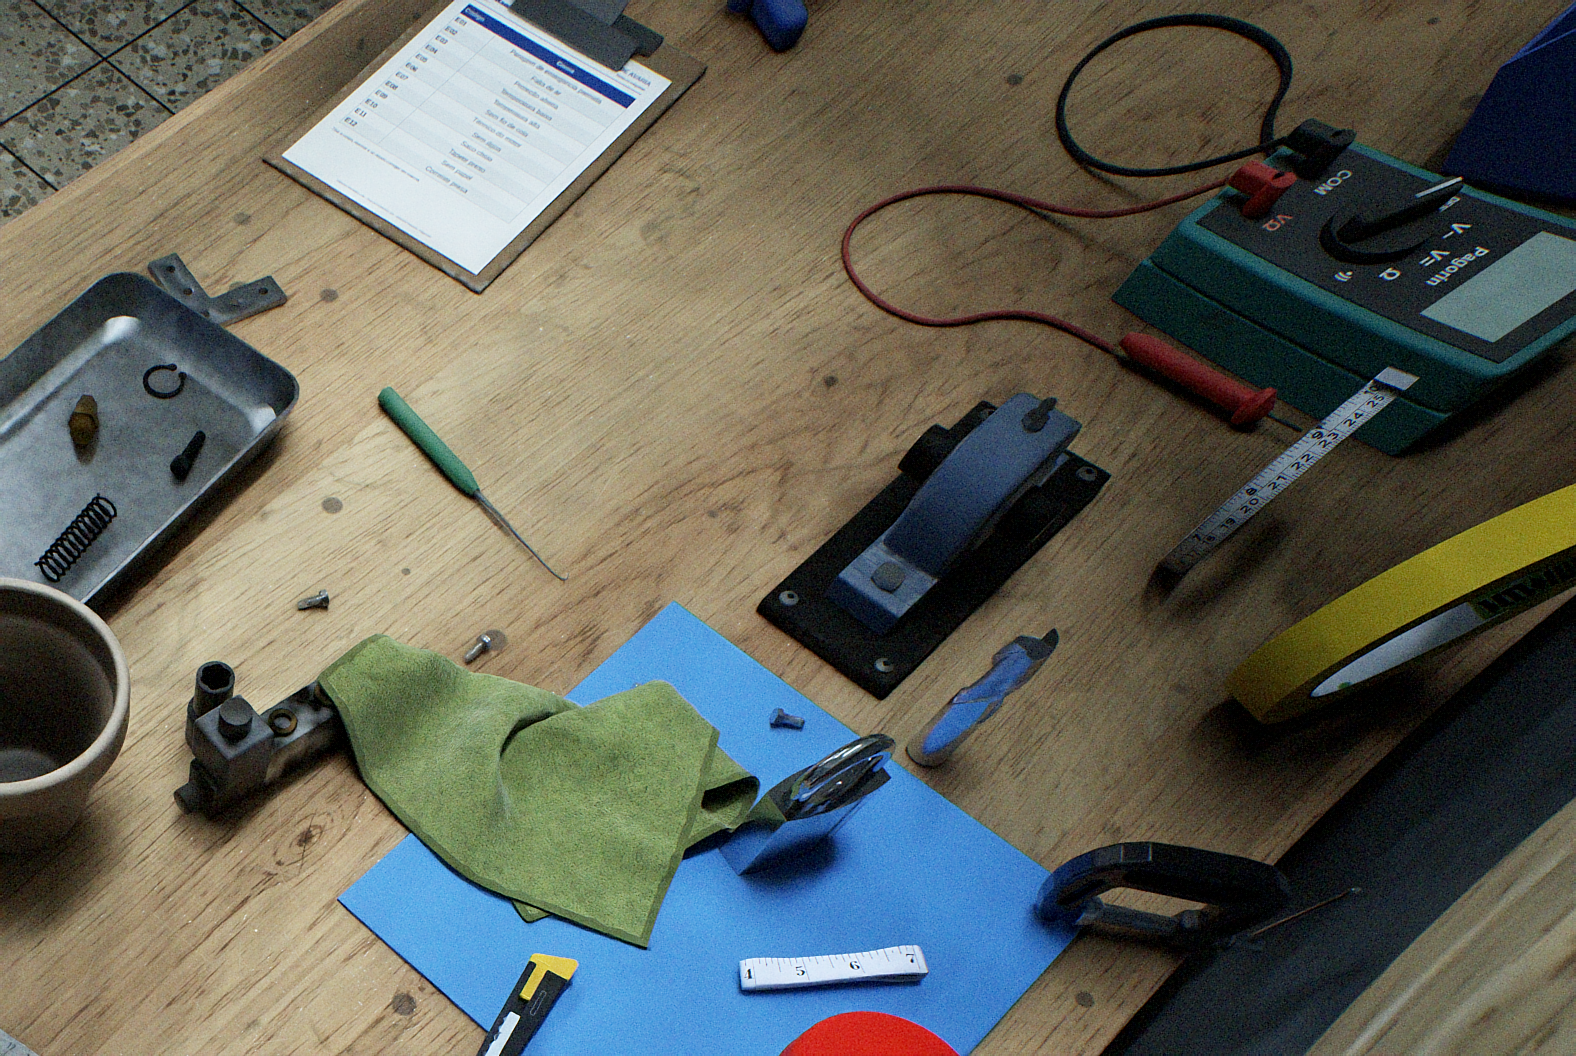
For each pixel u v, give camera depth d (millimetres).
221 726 631
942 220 871
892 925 677
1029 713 733
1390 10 921
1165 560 747
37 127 2191
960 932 677
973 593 750
